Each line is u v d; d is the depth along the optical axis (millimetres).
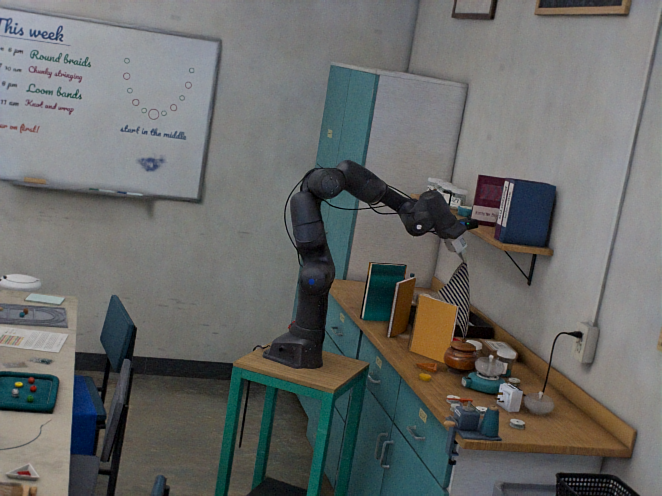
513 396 3146
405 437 3423
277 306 5610
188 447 4642
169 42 5133
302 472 4568
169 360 5530
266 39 5258
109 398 5084
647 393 2957
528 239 3618
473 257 4324
